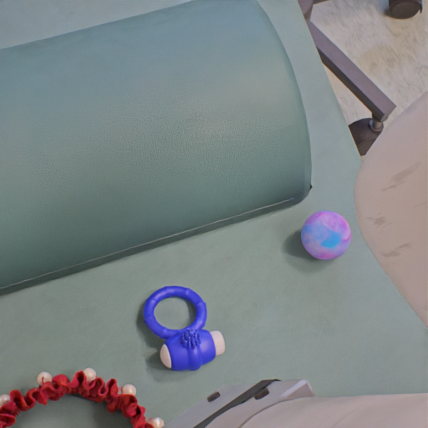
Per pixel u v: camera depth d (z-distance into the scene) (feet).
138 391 2.091
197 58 2.126
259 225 2.292
